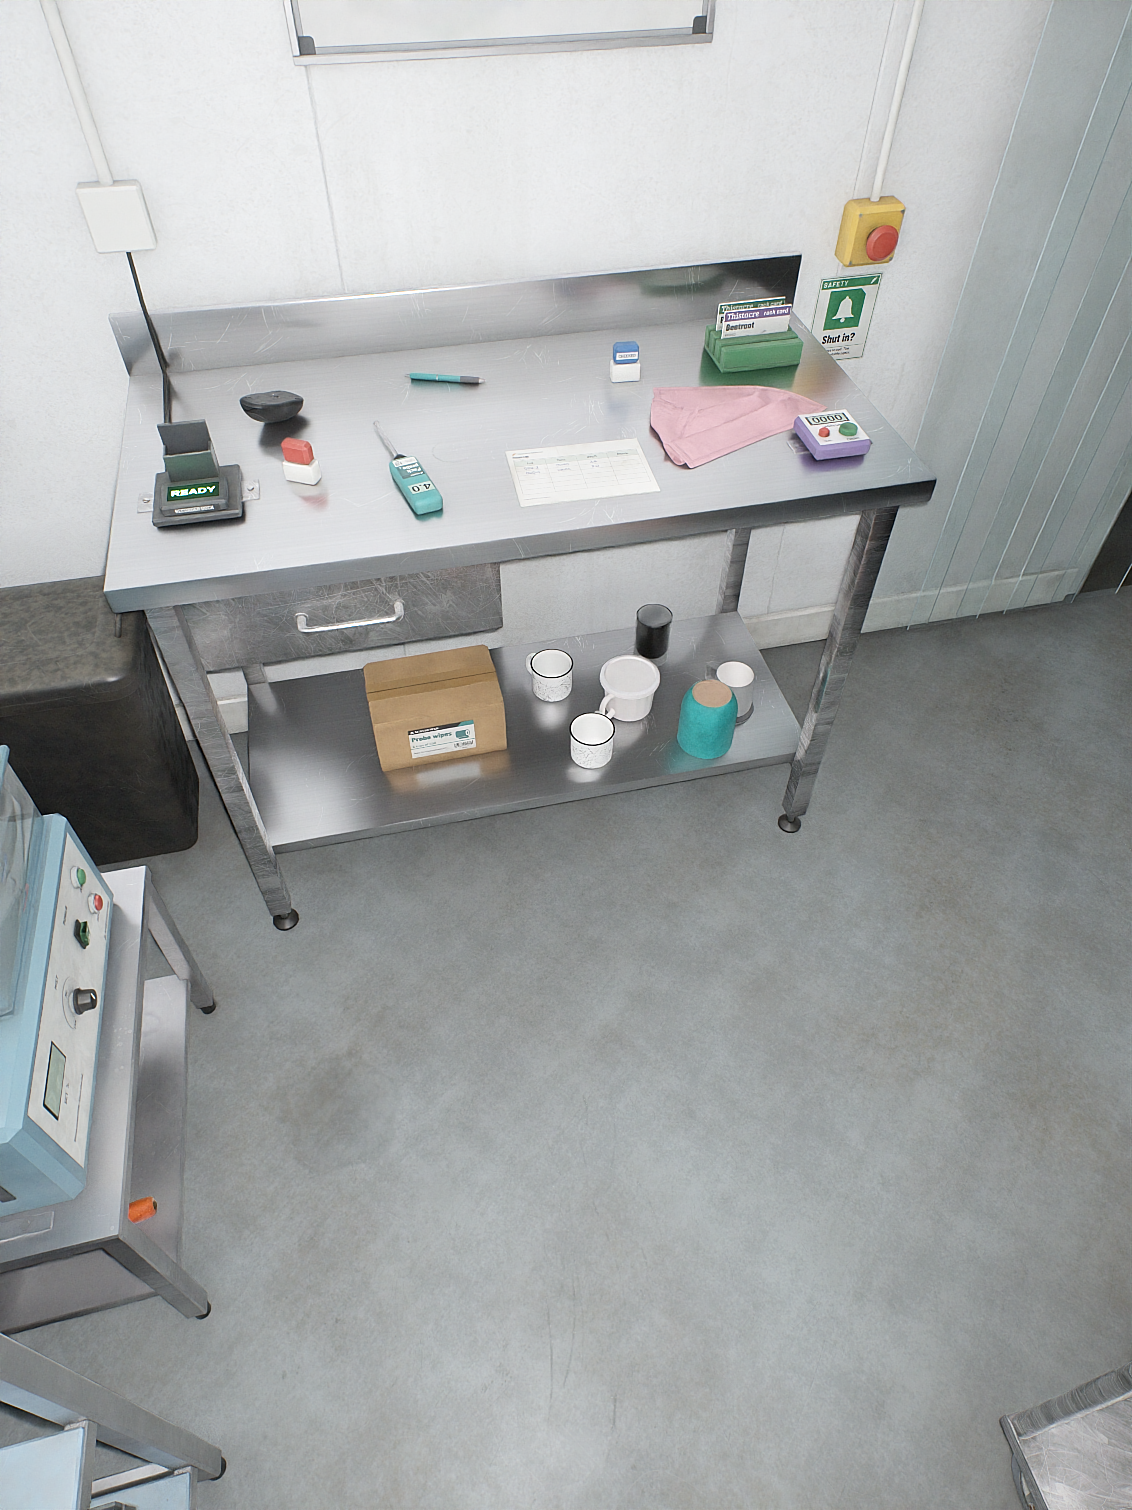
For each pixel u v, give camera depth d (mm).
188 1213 1619
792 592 2446
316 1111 1731
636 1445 1415
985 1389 1464
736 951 1949
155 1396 1453
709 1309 1529
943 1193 1646
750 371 1686
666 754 2005
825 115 1649
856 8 1547
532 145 1578
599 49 1494
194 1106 1736
